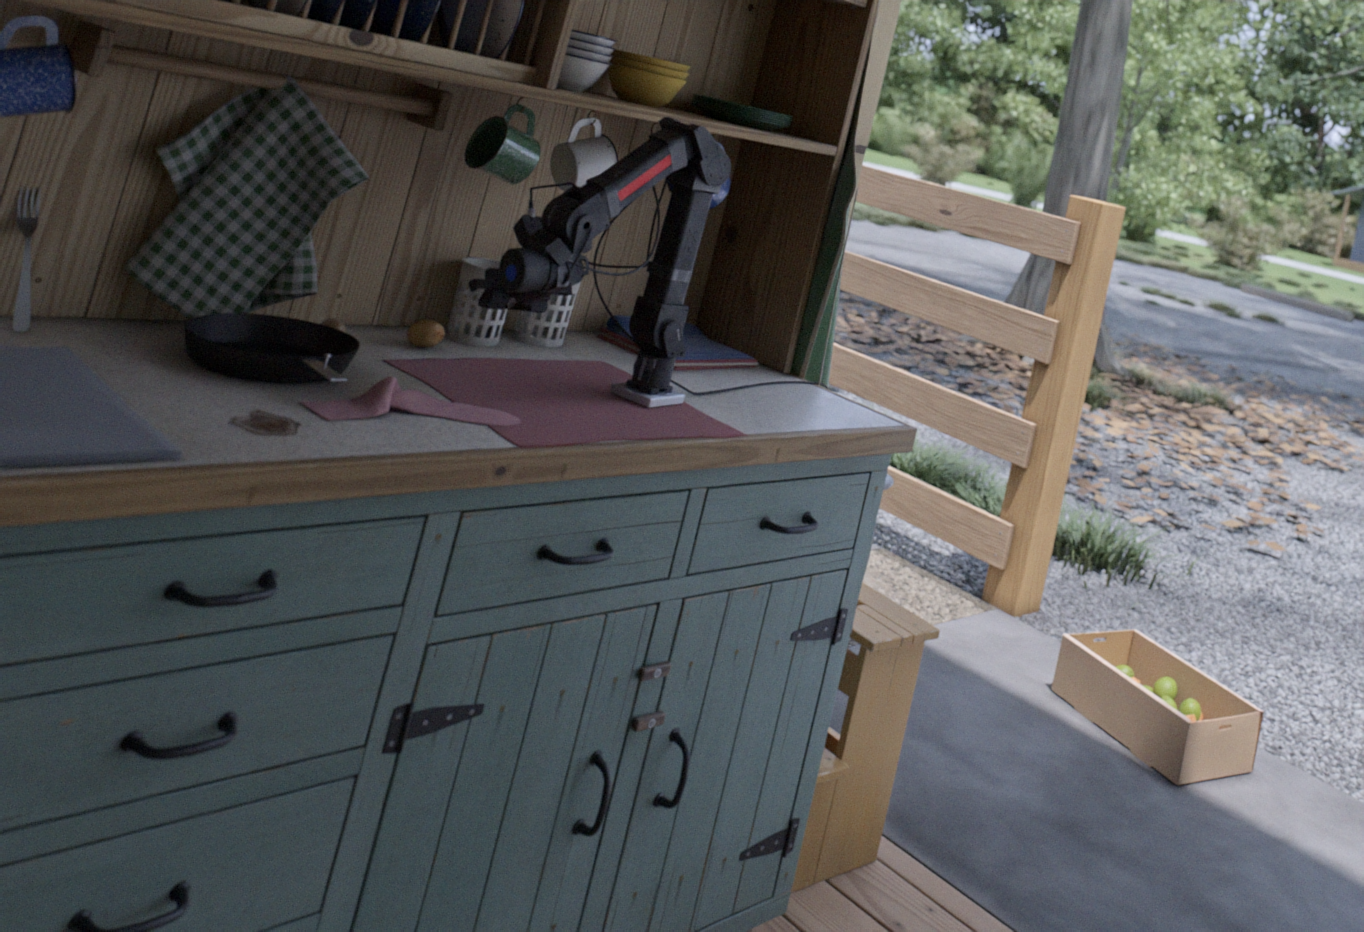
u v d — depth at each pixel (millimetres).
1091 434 6656
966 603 3985
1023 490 4036
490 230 2217
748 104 2648
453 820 1631
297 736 1460
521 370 2006
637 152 1942
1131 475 6201
